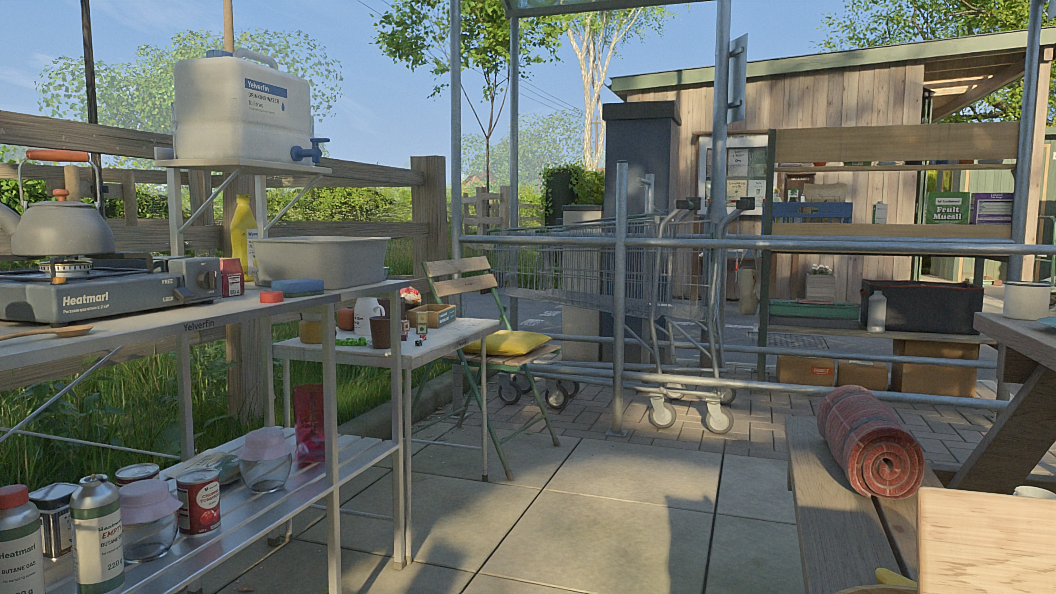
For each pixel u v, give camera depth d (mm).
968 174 10097
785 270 7543
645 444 2916
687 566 1903
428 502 2314
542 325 6017
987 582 348
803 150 3592
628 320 4281
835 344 5205
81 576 1072
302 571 1863
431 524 2150
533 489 2430
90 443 1457
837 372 3973
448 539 2051
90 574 1072
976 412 3419
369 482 2483
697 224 7706
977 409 3478
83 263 1166
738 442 2944
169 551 1243
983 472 1470
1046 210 9838
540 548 2000
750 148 7434
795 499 1300
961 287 3819
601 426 3156
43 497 1211
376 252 1712
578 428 3124
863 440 1264
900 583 924
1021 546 347
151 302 1187
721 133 4180
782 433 3071
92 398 2095
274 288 1441
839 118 7218
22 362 858
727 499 2351
